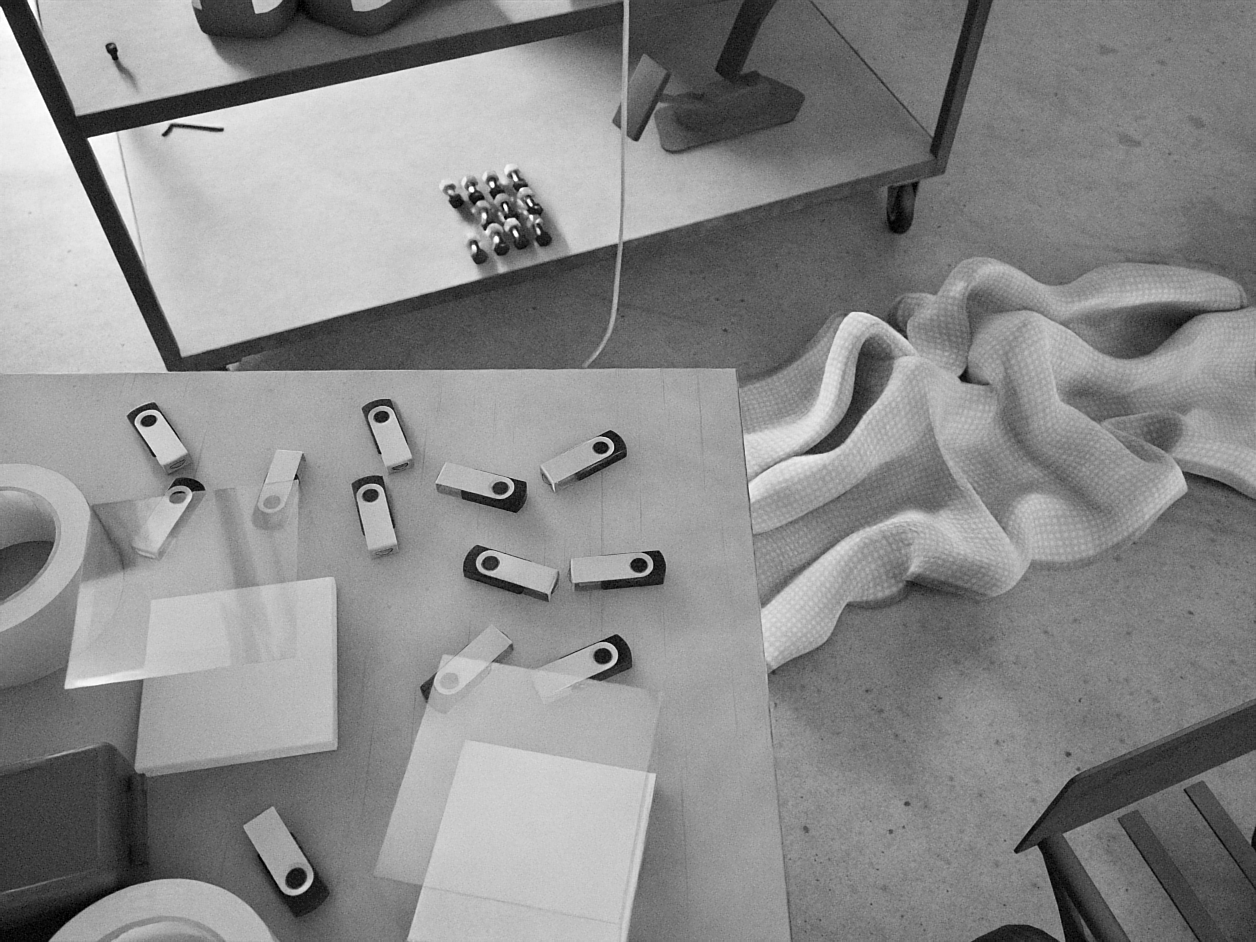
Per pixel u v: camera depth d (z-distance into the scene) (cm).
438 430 72.3
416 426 72.5
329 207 182.3
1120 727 146.8
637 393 74.3
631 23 214.3
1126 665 152.2
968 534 155.0
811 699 148.8
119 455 70.9
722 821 57.4
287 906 53.9
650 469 70.6
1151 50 237.7
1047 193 210.0
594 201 183.8
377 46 139.9
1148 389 180.4
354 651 62.9
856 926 131.7
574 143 192.7
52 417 72.7
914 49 237.1
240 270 173.5
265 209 181.9
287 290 171.0
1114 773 101.4
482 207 179.7
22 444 71.3
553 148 191.8
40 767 53.0
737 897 55.2
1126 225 204.9
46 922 51.3
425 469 70.5
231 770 58.8
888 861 136.2
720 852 56.5
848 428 172.4
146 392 74.0
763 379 181.0
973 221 205.1
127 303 190.7
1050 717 147.6
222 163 188.6
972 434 171.8
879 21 243.1
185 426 72.3
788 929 54.3
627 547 67.2
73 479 69.7
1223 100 227.6
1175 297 179.8
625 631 63.8
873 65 233.5
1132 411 178.3
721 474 70.5
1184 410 176.4
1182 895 110.6
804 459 164.5
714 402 74.0
